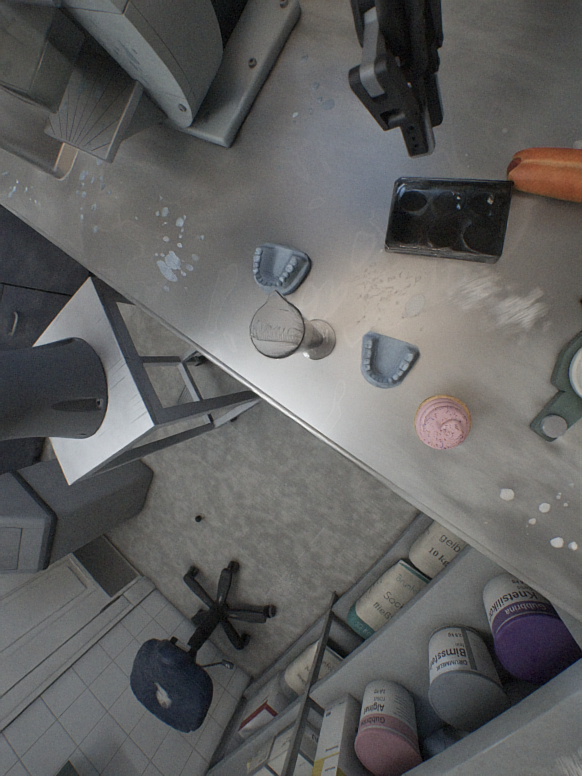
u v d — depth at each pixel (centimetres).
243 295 41.0
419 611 72.8
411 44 15.2
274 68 36.6
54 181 54.2
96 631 141.4
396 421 35.5
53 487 124.2
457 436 28.3
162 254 45.4
